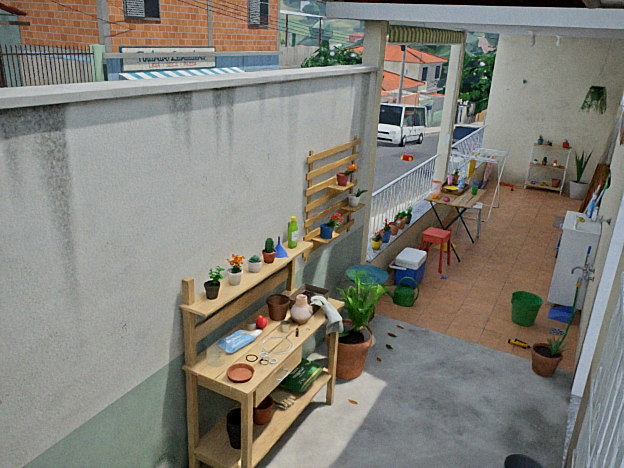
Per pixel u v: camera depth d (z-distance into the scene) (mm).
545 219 8311
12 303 1939
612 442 1392
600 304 3916
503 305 5546
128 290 2444
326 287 4525
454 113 7260
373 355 4560
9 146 1806
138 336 2568
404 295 5364
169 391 2878
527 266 6539
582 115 9392
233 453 3082
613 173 5550
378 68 4461
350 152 4381
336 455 3468
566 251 5342
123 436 2625
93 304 2277
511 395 4150
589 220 5540
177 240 2675
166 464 2995
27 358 2044
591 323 3985
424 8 4059
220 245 3014
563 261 5384
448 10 3983
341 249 4648
